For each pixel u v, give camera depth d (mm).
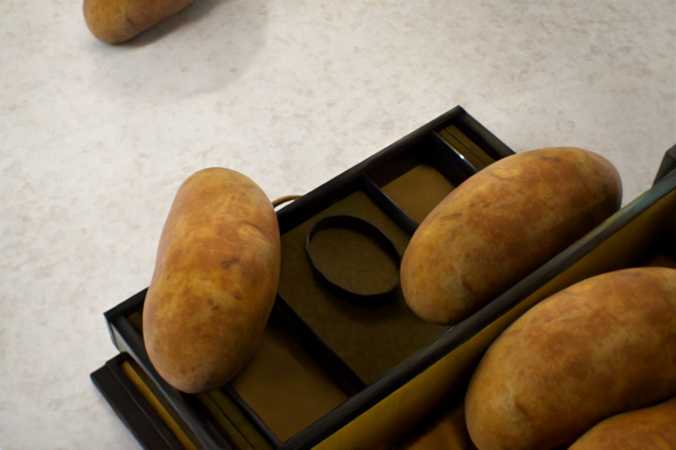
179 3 579
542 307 364
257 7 610
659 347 350
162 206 518
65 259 498
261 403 433
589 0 621
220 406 412
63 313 479
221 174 426
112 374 452
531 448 356
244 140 546
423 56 587
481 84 574
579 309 355
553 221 407
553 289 385
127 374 452
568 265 381
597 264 401
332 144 545
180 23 601
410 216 468
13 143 543
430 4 615
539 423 351
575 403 350
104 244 504
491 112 561
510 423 351
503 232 404
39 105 560
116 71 576
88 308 481
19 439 438
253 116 557
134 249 502
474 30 601
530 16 610
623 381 350
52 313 479
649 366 351
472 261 403
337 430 340
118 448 438
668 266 436
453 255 403
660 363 352
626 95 572
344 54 587
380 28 601
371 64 582
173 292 378
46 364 462
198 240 389
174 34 595
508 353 357
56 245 503
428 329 443
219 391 416
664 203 407
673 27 609
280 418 429
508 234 404
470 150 497
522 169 412
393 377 351
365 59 585
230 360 382
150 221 513
